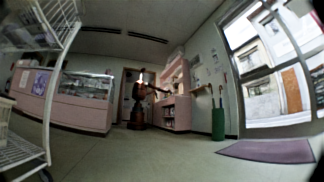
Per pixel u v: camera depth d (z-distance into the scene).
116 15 1.828
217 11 1.458
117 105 3.157
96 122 1.165
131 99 6.198
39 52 2.022
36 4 0.075
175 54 2.854
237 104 1.142
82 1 0.231
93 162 0.478
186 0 1.444
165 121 2.706
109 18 1.884
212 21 1.637
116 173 0.420
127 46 2.989
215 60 1.584
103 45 2.862
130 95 6.242
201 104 1.879
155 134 1.876
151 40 2.723
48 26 0.167
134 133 1.836
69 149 0.537
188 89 2.262
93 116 1.171
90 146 0.751
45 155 0.178
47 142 0.205
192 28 2.159
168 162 0.632
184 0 1.451
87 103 1.184
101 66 3.288
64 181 0.201
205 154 0.730
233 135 1.073
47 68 1.006
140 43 2.858
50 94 0.252
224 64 1.411
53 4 0.991
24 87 0.771
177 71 2.687
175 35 2.473
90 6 1.449
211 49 1.680
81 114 1.118
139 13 1.827
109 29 2.163
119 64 3.530
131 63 3.693
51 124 0.932
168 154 0.805
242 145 0.729
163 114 2.741
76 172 0.308
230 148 0.741
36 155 0.130
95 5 1.459
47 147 0.197
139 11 1.774
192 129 2.010
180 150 0.910
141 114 2.422
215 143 1.032
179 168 0.528
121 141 1.148
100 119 1.193
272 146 0.419
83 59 3.108
